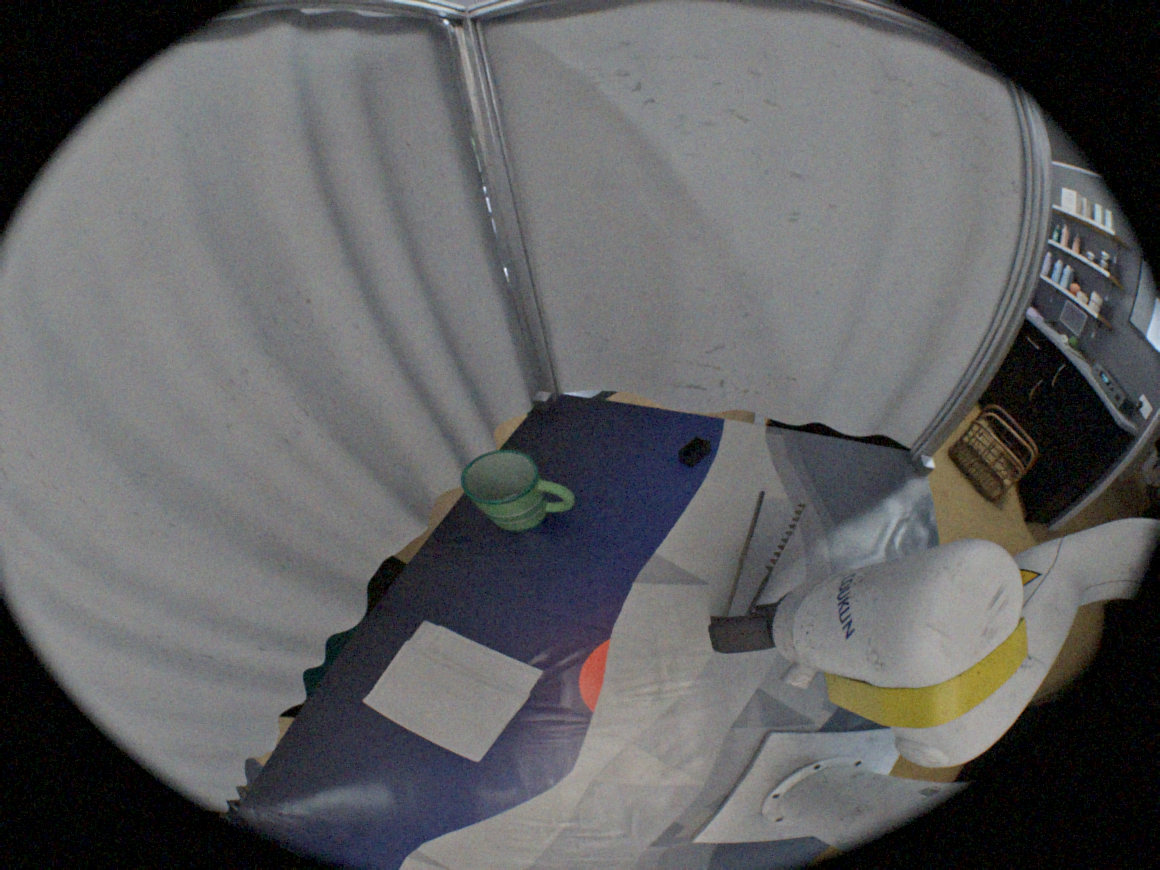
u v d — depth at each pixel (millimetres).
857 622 90
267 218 190
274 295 227
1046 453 708
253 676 201
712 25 122
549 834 99
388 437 406
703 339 492
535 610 368
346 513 354
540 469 547
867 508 401
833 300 371
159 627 125
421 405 414
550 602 375
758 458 510
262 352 226
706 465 514
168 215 106
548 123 311
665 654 305
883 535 361
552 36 188
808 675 120
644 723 237
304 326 268
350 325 303
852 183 242
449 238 386
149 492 147
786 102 197
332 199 229
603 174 364
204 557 185
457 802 141
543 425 626
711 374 537
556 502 495
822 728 176
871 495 416
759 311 442
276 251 214
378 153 241
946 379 358
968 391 310
